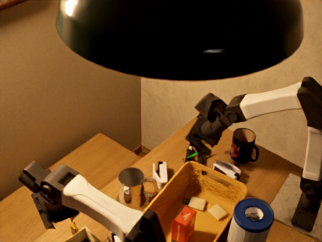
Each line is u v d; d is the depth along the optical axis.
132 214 0.886
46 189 0.929
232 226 1.097
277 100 1.123
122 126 2.288
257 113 1.180
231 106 1.206
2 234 1.606
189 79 0.451
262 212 1.074
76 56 1.773
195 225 1.287
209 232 1.266
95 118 2.073
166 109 2.196
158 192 1.392
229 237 1.133
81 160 1.916
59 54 1.693
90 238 1.238
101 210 0.887
